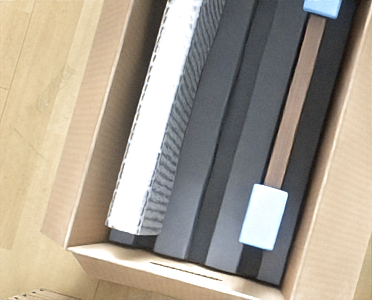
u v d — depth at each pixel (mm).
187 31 773
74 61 1039
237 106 1018
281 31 970
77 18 1038
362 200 856
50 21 1036
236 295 792
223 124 1003
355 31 913
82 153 794
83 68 1040
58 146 1040
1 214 1036
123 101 851
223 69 967
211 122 967
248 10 967
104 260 783
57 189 852
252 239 774
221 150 1018
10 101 1035
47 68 1037
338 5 776
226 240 971
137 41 841
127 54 809
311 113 975
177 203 966
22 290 1040
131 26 792
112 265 795
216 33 965
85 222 828
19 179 1037
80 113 843
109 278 878
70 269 1044
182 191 966
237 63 969
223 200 970
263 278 974
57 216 822
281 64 971
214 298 837
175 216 966
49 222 847
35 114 1037
